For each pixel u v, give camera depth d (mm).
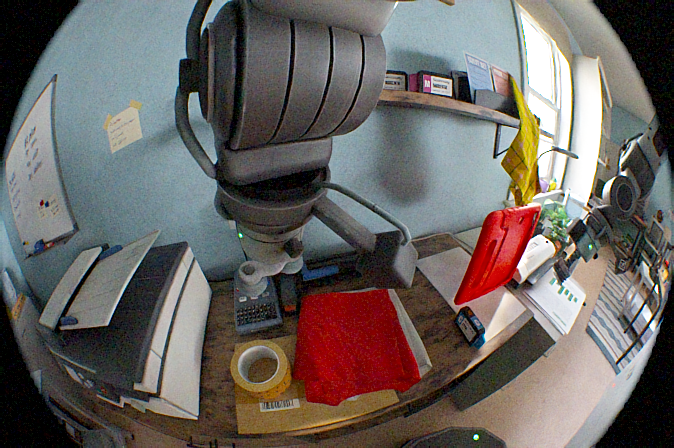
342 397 295
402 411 658
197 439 348
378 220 662
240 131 61
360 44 57
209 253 555
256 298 476
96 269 271
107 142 303
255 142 73
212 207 498
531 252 517
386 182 605
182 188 448
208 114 59
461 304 449
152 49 244
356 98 72
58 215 266
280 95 55
